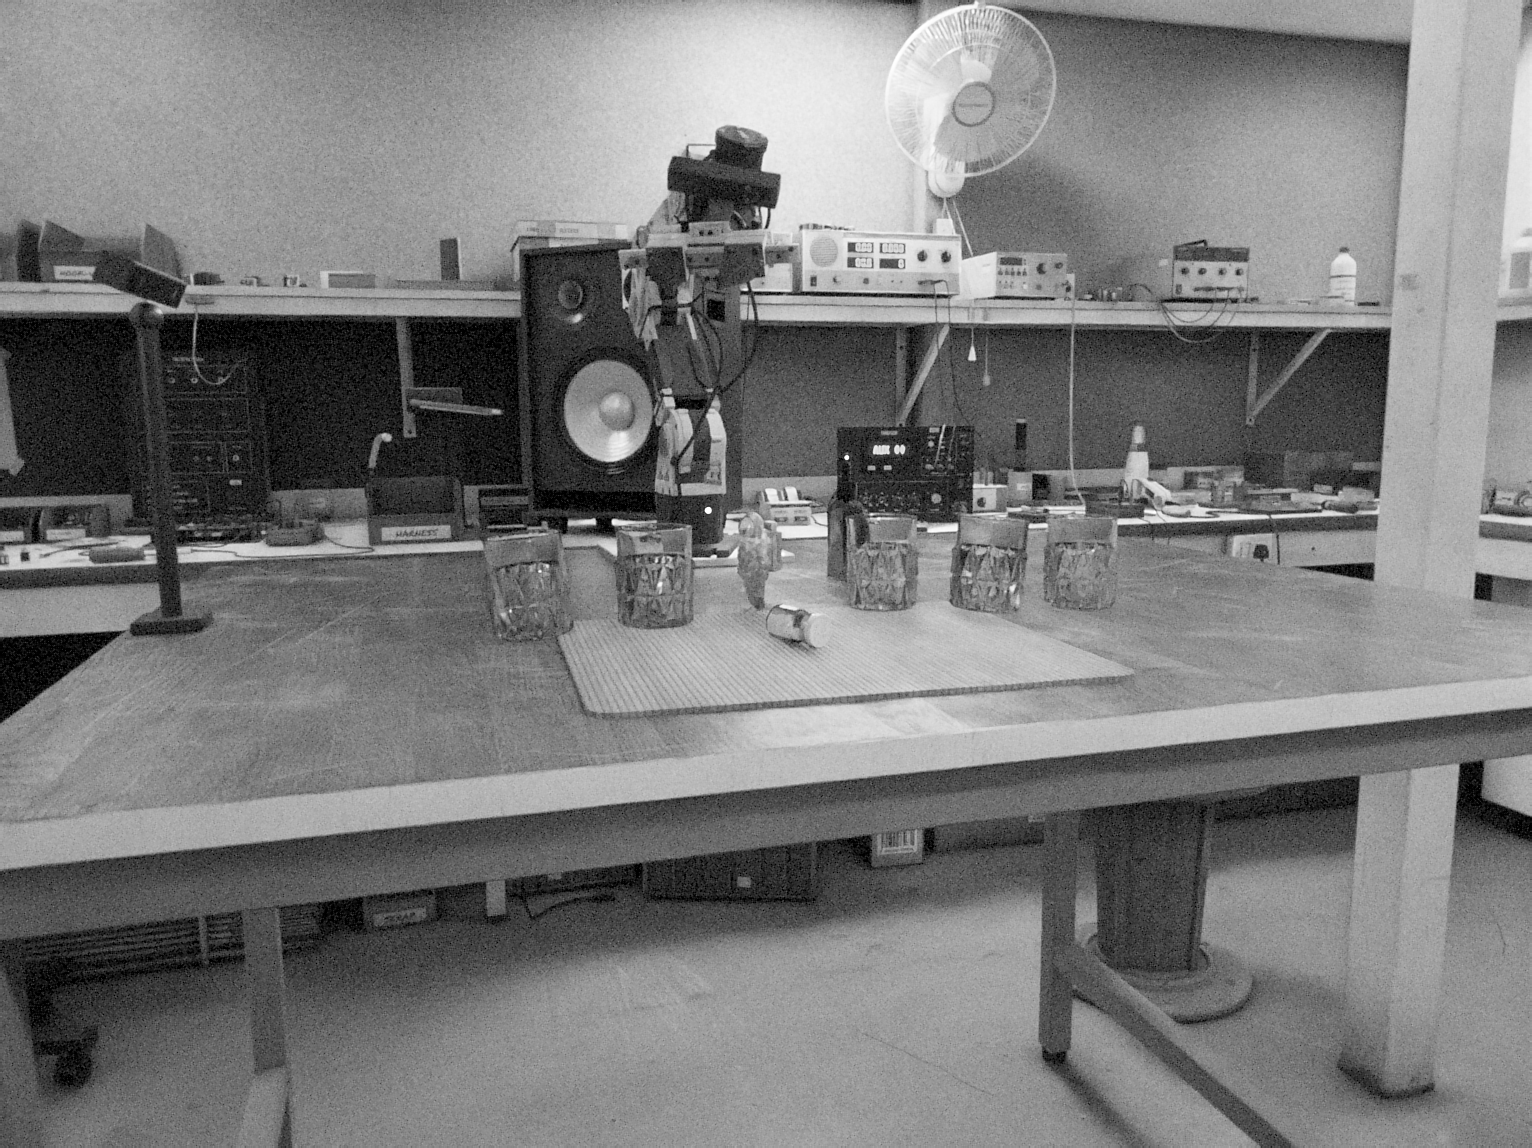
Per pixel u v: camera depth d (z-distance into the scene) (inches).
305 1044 79.99
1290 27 143.49
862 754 27.36
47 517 102.44
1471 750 33.40
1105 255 143.59
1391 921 71.19
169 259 112.78
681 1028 81.59
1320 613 43.17
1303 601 45.83
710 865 102.66
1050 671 33.41
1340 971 88.88
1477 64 63.58
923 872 108.60
